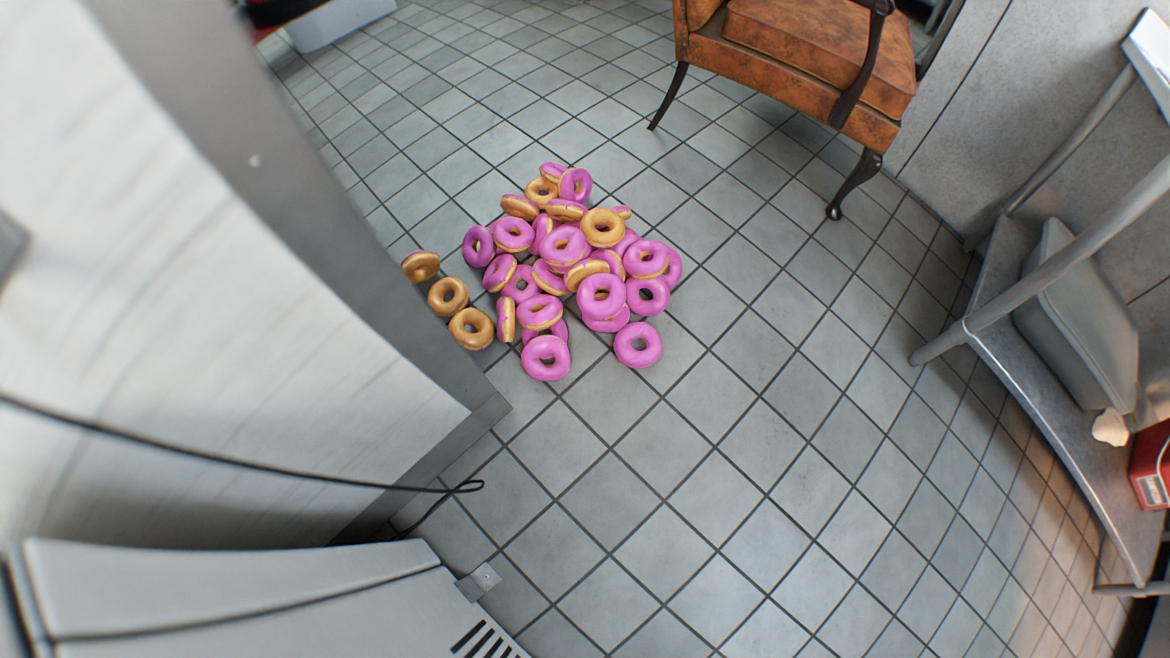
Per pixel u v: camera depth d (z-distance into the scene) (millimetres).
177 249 190
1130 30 277
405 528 811
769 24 761
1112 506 521
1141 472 491
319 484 513
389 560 558
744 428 889
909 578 731
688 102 1290
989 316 647
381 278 367
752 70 868
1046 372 676
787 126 1255
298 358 345
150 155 142
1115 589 505
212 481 331
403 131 1265
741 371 939
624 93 1307
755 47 833
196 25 118
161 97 127
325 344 364
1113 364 519
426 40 1509
